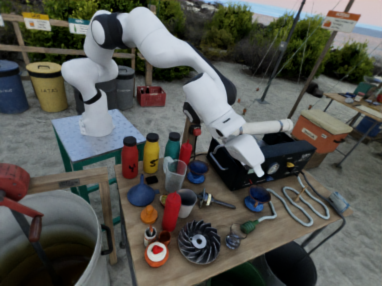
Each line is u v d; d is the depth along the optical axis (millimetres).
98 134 1073
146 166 936
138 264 638
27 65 2320
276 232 816
